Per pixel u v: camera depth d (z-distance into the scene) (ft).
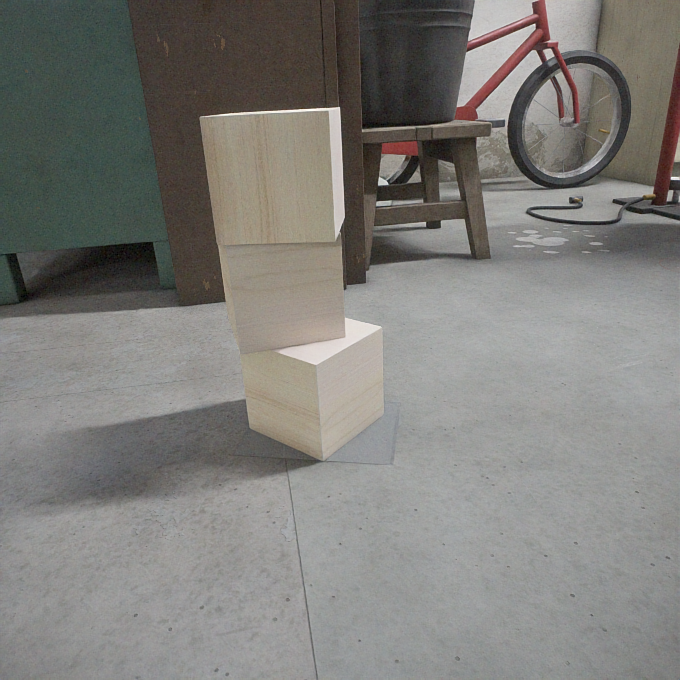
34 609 1.214
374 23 3.079
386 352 2.335
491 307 2.755
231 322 1.759
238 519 1.444
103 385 2.186
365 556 1.306
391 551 1.316
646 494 1.453
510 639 1.090
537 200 5.286
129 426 1.894
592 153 6.601
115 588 1.256
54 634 1.153
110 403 2.049
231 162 1.402
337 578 1.250
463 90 6.268
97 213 3.054
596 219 4.421
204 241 2.885
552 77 5.526
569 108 6.545
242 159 1.397
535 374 2.090
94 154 2.938
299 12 2.553
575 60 5.322
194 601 1.212
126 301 3.127
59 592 1.253
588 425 1.760
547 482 1.517
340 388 1.640
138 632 1.147
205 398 2.048
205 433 1.829
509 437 1.721
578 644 1.073
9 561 1.348
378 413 1.847
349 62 2.739
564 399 1.913
